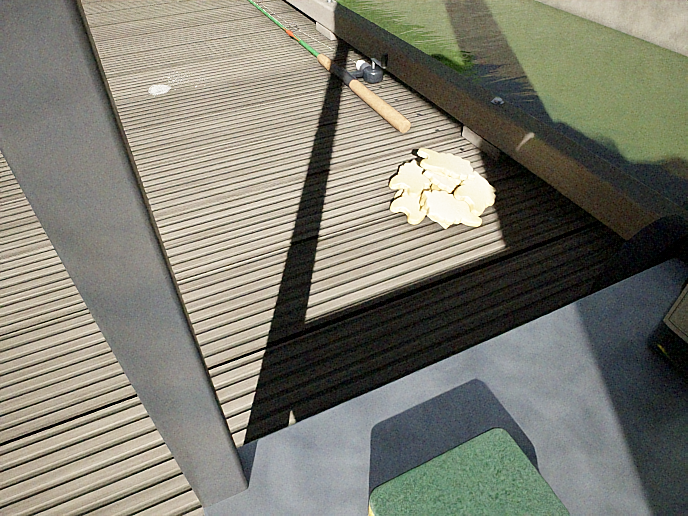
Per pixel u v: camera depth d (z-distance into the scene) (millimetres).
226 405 458
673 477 292
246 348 507
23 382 477
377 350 504
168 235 648
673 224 451
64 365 492
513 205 691
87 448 426
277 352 503
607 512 278
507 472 266
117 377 481
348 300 557
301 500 286
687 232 442
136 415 450
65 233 138
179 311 177
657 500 282
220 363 499
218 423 233
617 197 586
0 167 785
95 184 133
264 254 627
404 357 497
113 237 146
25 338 519
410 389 342
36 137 119
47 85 113
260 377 481
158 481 404
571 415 325
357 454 307
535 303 550
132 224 146
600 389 340
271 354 501
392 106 934
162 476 407
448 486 261
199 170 768
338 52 1159
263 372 485
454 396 338
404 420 325
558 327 383
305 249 624
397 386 344
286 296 562
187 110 931
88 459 418
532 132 690
